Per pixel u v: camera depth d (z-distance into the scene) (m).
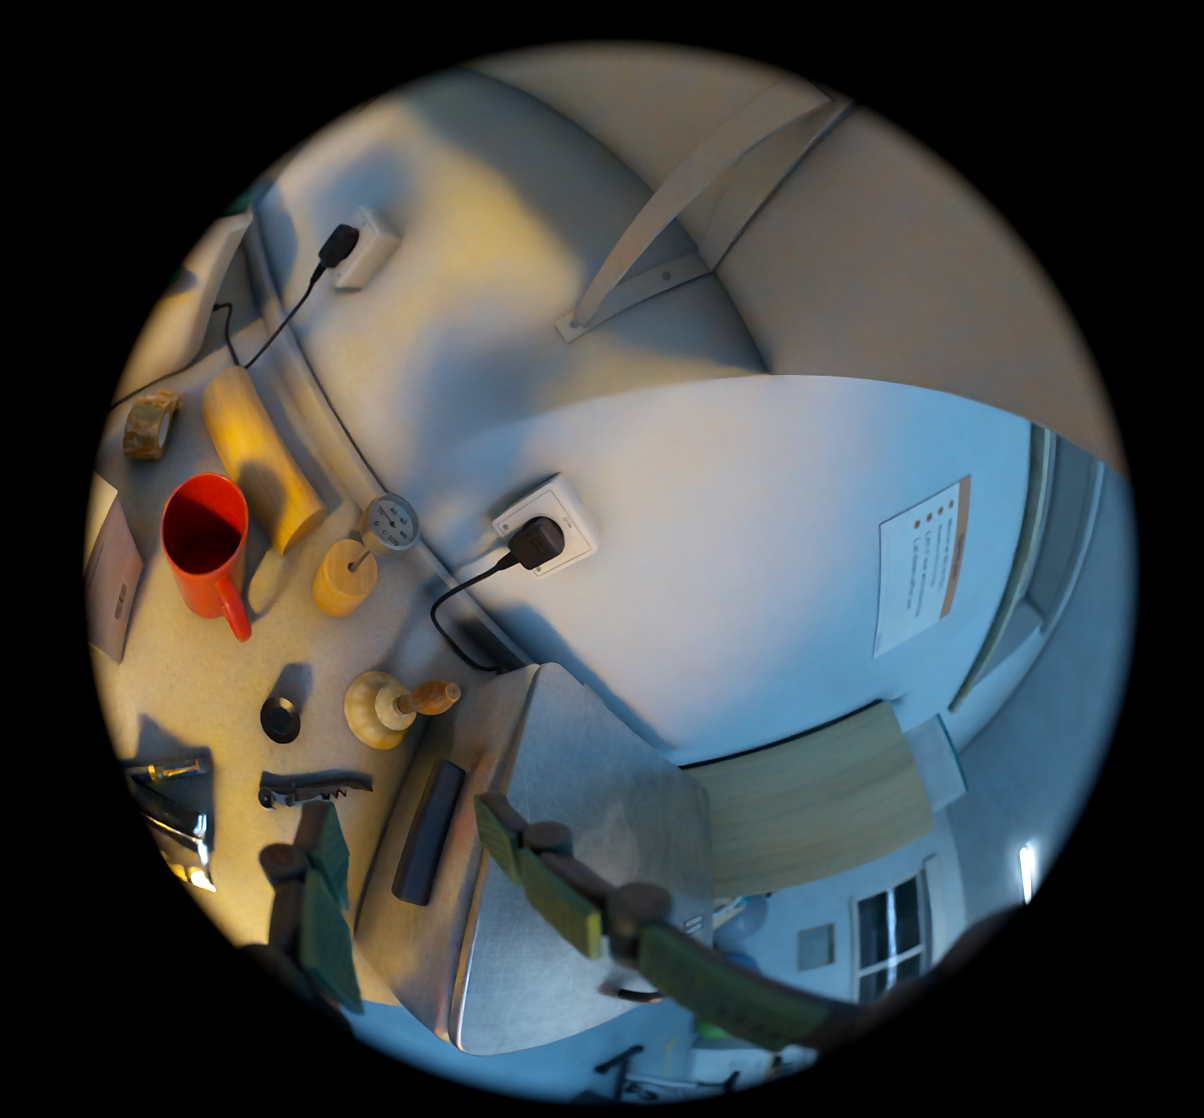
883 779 0.352
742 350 0.205
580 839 0.187
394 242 0.126
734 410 0.237
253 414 0.122
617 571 0.347
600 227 0.147
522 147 0.075
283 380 0.178
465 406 0.251
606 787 0.250
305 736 0.147
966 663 0.426
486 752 0.194
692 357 0.215
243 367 0.103
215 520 0.096
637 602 0.371
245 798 0.062
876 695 0.480
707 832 0.407
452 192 0.104
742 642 0.398
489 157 0.079
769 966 0.987
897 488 0.246
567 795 0.204
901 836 0.235
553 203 0.129
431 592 0.354
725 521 0.301
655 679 0.456
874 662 0.416
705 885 0.309
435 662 0.323
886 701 0.466
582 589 0.366
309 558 0.211
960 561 0.276
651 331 0.205
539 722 0.219
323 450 0.244
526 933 0.096
